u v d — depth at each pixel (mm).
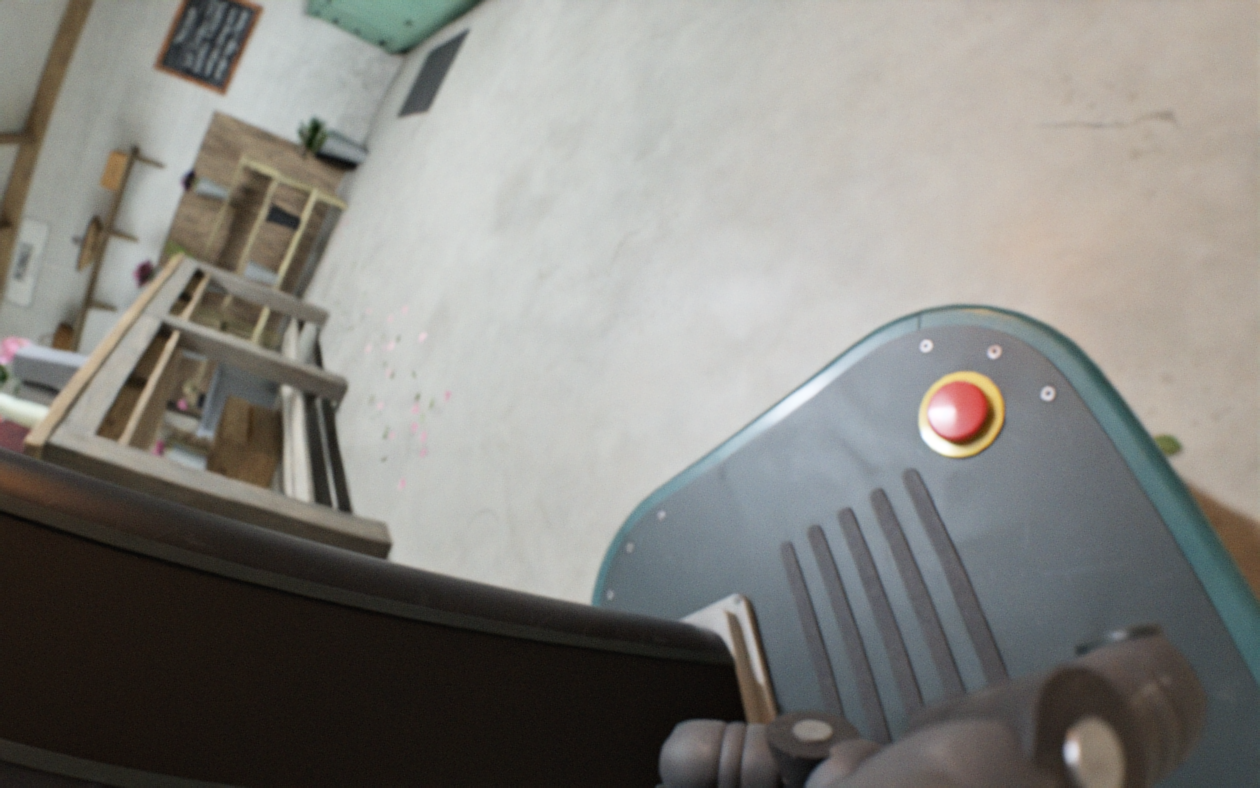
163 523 207
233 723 176
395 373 1907
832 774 62
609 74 1228
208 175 4589
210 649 187
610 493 841
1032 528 200
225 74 4266
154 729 163
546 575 909
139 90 4168
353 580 232
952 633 220
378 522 1550
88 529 188
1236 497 210
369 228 3116
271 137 4571
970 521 230
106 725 156
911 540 256
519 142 1592
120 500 205
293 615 210
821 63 666
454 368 1498
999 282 411
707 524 390
